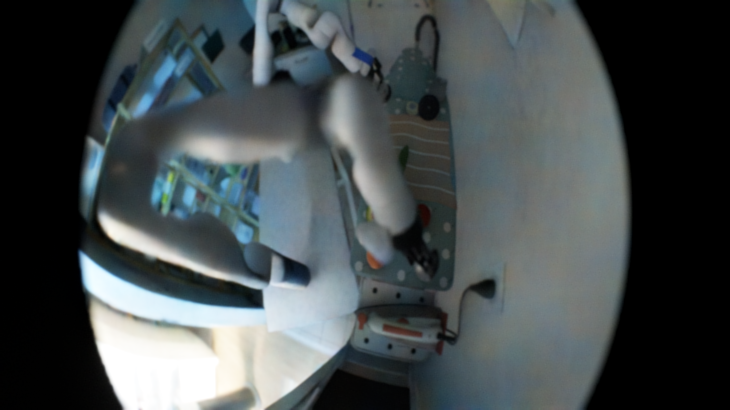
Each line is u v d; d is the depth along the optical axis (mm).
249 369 1342
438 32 896
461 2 394
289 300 703
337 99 173
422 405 564
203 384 1114
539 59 113
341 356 775
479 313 341
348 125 180
